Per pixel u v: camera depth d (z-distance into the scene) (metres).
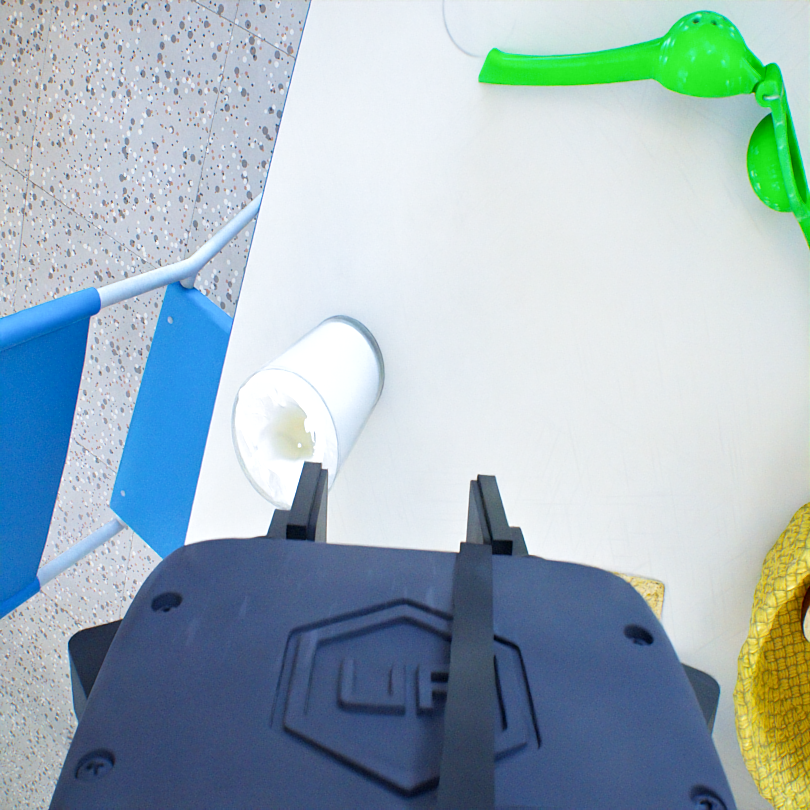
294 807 0.088
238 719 0.101
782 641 0.572
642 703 0.111
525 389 0.590
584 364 0.570
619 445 0.578
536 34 0.514
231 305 1.411
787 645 0.572
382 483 0.656
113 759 0.095
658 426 0.564
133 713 0.102
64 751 2.000
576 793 0.093
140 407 1.058
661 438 0.566
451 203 0.568
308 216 0.608
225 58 1.277
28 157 1.471
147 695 0.105
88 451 1.637
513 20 0.516
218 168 1.340
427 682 0.110
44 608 1.845
